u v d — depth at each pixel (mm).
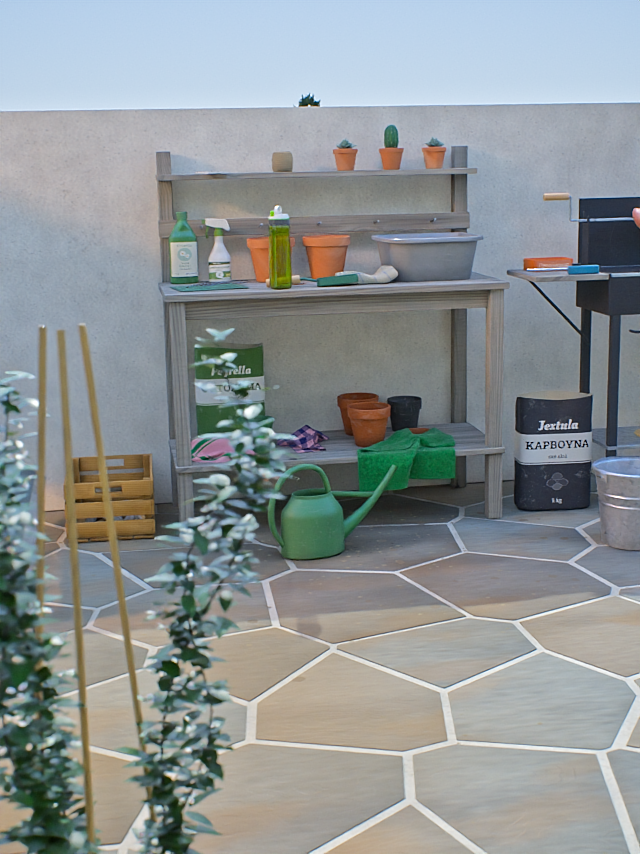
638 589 3642
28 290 4433
